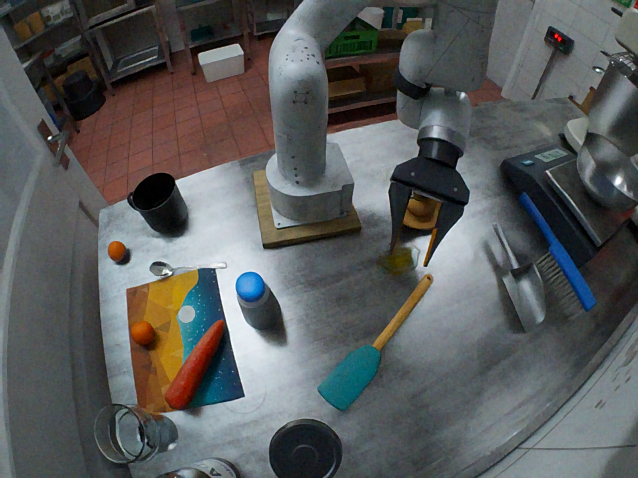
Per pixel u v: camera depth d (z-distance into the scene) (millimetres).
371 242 552
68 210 588
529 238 558
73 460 314
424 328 466
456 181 422
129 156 1964
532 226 575
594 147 509
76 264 587
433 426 380
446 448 360
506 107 829
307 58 346
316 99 369
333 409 401
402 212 437
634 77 544
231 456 357
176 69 2684
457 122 408
